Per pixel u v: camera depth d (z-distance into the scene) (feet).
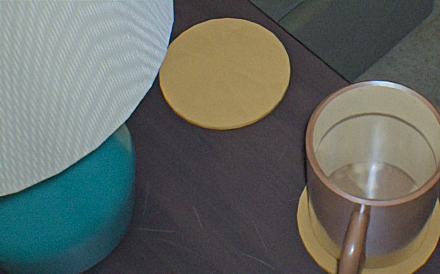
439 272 2.015
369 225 1.814
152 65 1.488
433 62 4.526
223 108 2.232
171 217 2.084
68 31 1.275
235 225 2.075
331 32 3.690
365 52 4.053
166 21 1.534
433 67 4.509
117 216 1.904
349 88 1.891
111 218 1.881
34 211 1.764
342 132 2.001
